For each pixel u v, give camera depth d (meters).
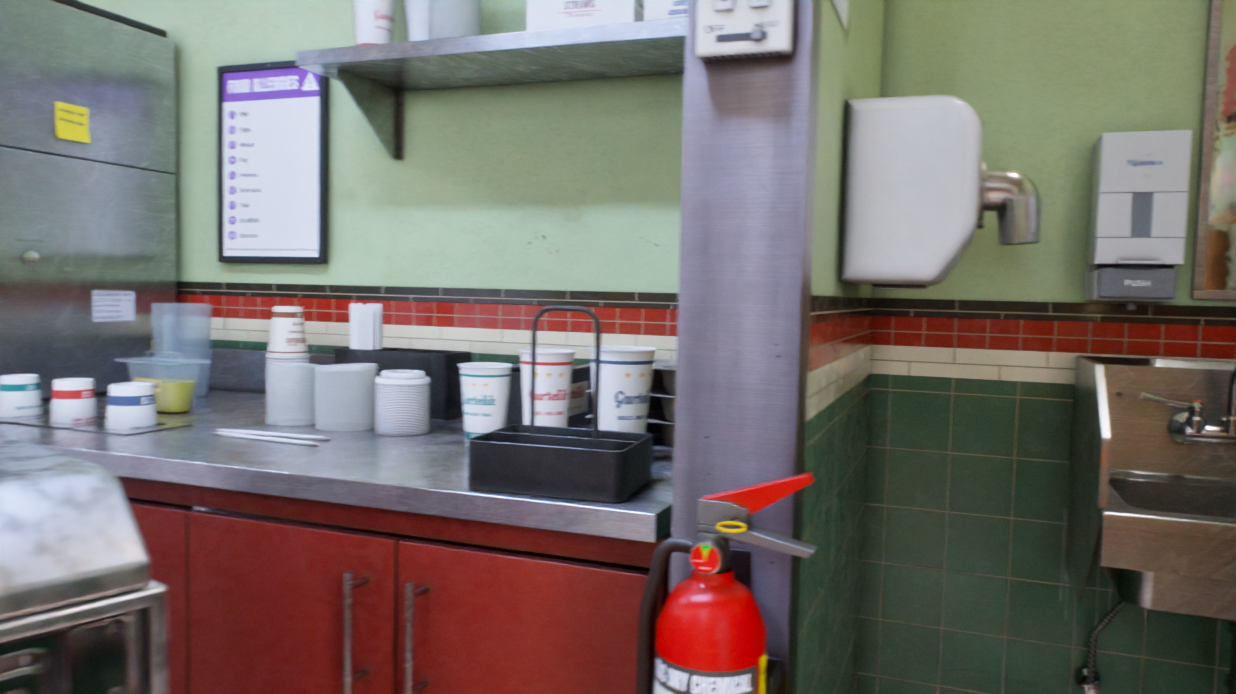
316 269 2.130
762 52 0.915
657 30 1.549
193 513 1.338
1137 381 1.521
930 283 1.270
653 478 1.280
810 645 1.122
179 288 2.275
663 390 1.600
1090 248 1.526
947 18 1.623
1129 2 1.523
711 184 0.961
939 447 1.662
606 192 1.867
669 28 1.542
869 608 1.720
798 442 0.957
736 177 0.951
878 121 1.178
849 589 1.522
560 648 1.137
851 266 1.200
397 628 1.221
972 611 1.656
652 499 1.149
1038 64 1.576
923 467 1.673
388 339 2.067
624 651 1.107
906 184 1.169
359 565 1.238
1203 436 1.428
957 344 1.642
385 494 1.204
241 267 2.207
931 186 1.159
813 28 0.929
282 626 1.290
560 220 1.906
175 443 1.464
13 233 1.858
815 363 1.057
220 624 1.330
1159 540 1.211
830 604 1.291
